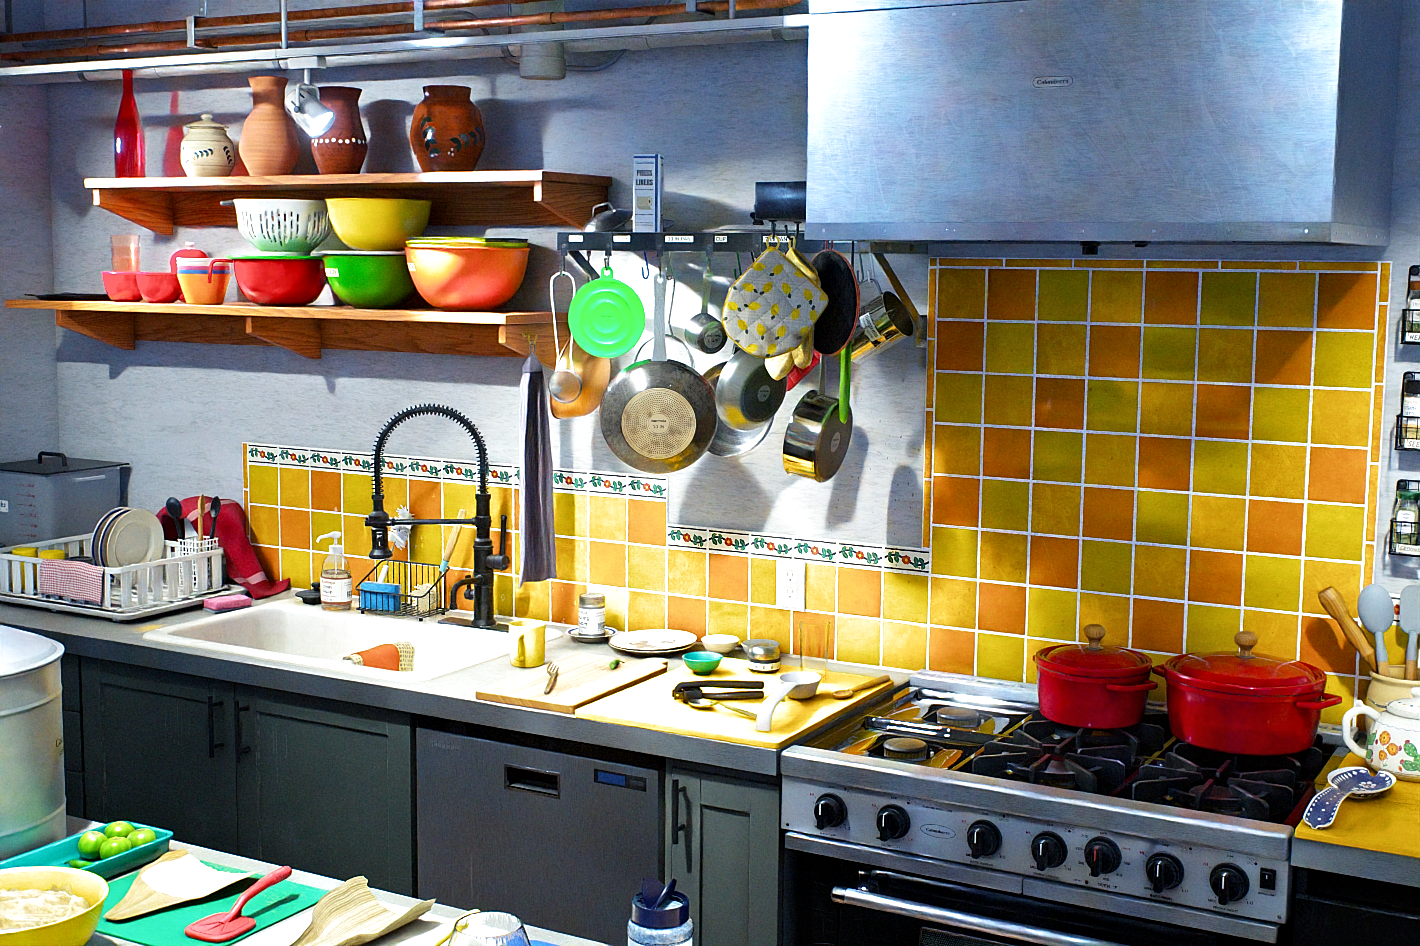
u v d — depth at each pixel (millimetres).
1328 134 2671
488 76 4184
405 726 3634
